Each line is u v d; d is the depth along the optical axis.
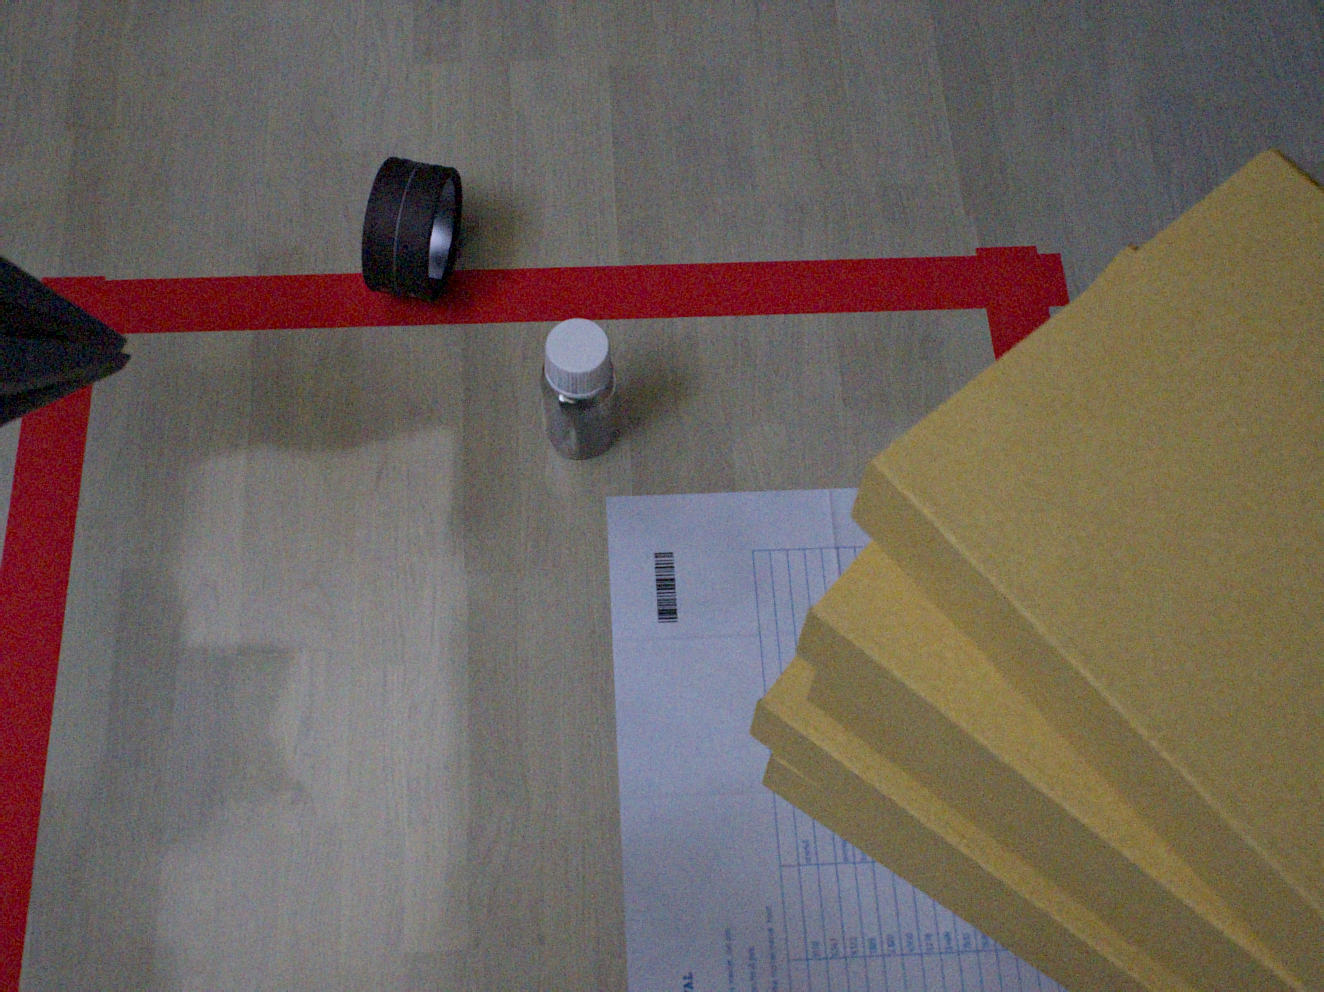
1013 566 0.509
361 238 0.842
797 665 0.644
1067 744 0.534
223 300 0.824
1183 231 0.566
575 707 0.735
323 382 0.805
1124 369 0.541
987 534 0.513
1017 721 0.537
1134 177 0.871
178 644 0.744
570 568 0.764
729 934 0.692
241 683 0.736
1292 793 0.479
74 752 0.720
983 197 0.863
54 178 0.854
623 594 0.759
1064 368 0.540
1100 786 0.528
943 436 0.528
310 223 0.846
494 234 0.845
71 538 0.765
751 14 0.914
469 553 0.767
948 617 0.550
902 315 0.830
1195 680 0.494
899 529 0.539
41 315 0.578
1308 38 0.916
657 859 0.705
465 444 0.792
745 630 0.752
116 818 0.708
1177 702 0.490
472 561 0.765
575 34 0.905
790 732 0.641
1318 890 0.467
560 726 0.731
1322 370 0.542
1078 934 0.601
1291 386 0.539
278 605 0.753
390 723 0.730
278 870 0.700
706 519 0.777
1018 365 0.541
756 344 0.820
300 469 0.784
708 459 0.791
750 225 0.851
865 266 0.842
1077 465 0.525
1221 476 0.524
